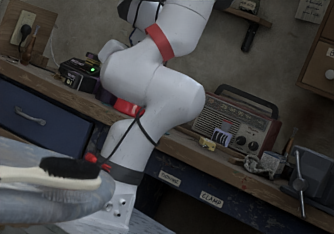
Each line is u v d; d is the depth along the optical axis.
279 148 2.989
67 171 1.261
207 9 2.164
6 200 1.181
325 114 2.918
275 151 2.995
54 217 1.263
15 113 2.880
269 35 3.059
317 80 2.759
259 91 3.053
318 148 2.916
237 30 3.127
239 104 2.893
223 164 2.443
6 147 1.527
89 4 3.485
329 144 2.898
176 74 2.129
